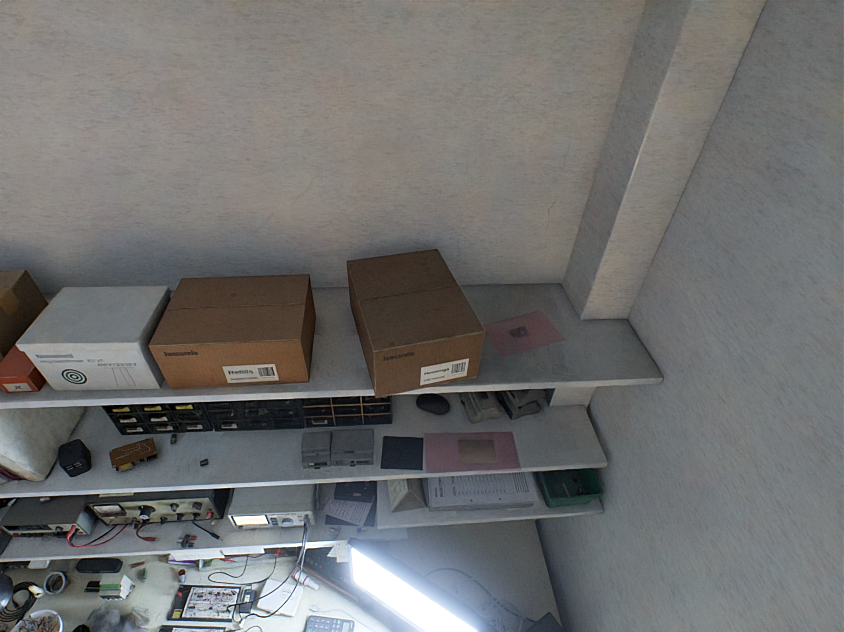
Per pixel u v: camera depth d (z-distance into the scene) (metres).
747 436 0.761
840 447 0.600
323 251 1.106
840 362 0.598
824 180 0.613
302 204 1.020
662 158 0.855
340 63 0.838
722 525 0.822
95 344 0.813
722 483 0.821
